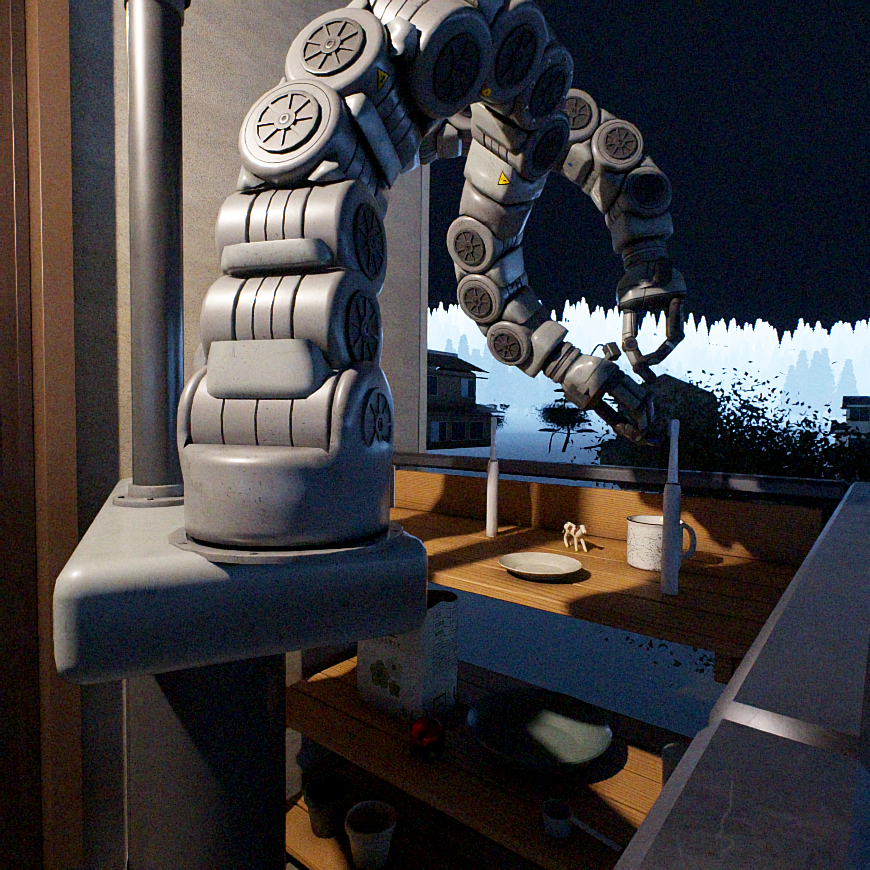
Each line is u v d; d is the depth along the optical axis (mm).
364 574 435
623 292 810
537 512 1271
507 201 701
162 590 375
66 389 918
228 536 402
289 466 399
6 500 935
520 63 538
